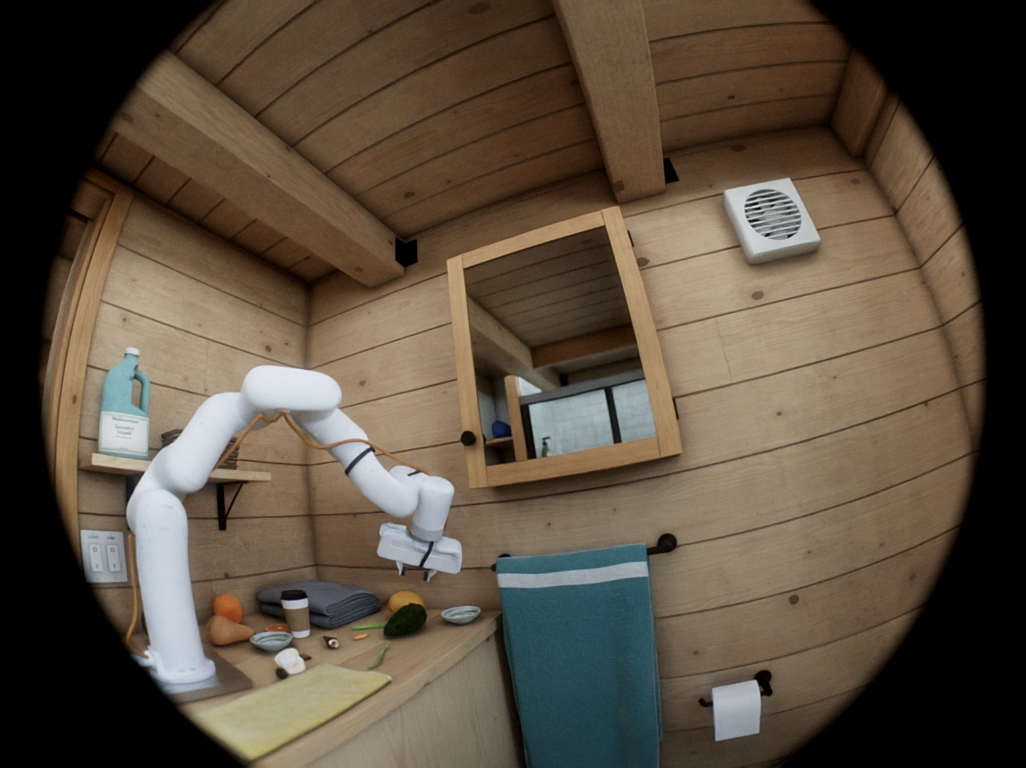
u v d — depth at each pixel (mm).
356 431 796
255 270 1172
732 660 693
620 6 485
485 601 935
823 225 823
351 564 1097
